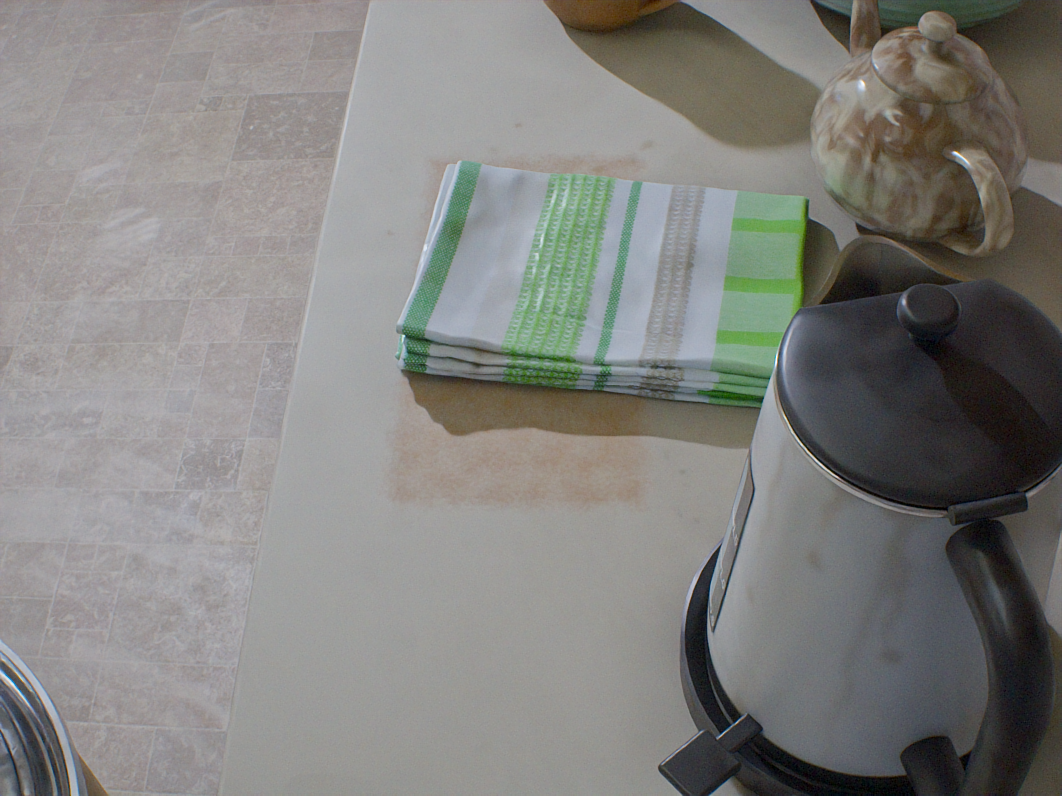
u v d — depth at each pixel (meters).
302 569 0.754
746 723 0.640
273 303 2.129
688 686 0.675
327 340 0.855
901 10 0.956
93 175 2.343
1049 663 0.476
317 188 2.285
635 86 0.991
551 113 0.976
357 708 0.701
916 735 0.602
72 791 0.938
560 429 0.804
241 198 2.281
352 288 0.881
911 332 0.522
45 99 2.489
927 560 0.520
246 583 1.820
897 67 0.814
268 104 2.430
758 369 0.792
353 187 0.940
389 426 0.812
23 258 2.227
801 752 0.631
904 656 0.561
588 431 0.802
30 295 2.173
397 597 0.740
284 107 2.422
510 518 0.768
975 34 1.015
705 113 0.969
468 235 0.876
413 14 1.059
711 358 0.796
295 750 0.687
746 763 0.647
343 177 0.947
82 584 1.830
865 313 0.549
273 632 0.730
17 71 2.551
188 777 1.650
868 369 0.529
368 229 0.914
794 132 0.952
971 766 0.518
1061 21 1.024
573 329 0.825
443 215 0.873
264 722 0.698
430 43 1.035
